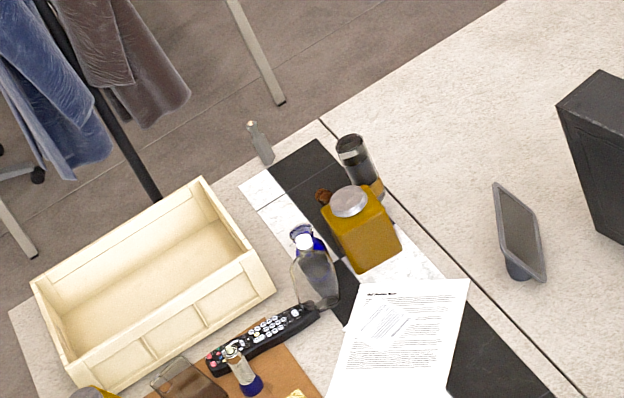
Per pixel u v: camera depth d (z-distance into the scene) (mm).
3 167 4598
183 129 4318
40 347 2505
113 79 3087
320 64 4289
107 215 4109
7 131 4787
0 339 3836
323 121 2707
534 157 2356
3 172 4380
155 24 4968
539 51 2595
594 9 2630
